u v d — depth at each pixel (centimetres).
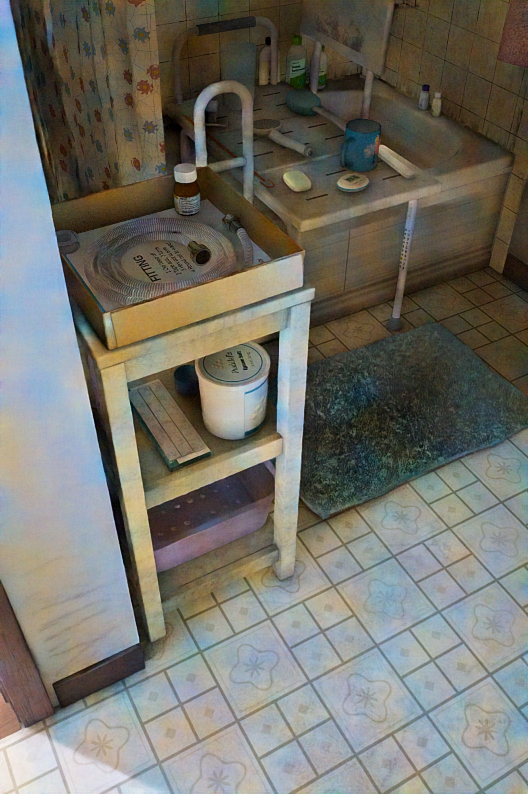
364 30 191.5
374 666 141.2
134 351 97.9
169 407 131.6
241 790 124.8
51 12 133.7
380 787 125.2
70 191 153.4
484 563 158.3
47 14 130.9
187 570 146.2
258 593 152.8
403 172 183.5
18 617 114.3
